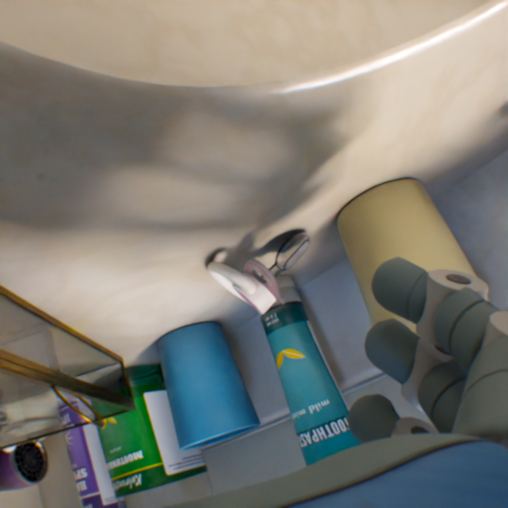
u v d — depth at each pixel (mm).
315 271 419
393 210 299
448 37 204
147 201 242
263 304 319
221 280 345
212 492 558
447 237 295
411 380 214
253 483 515
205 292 379
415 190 307
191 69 194
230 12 207
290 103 212
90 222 242
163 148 210
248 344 498
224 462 546
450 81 230
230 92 200
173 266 319
